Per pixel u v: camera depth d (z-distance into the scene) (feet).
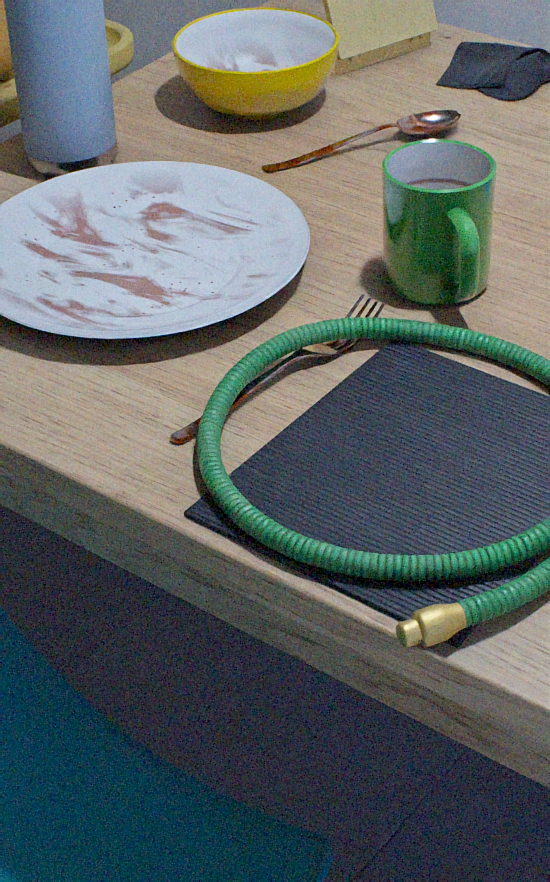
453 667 2.763
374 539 3.019
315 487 3.154
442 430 3.291
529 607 2.866
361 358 3.537
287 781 5.724
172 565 3.402
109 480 3.216
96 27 4.076
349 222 4.041
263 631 3.312
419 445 3.252
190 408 3.407
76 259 3.909
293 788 5.696
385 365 3.492
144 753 3.961
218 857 3.586
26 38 4.038
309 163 4.317
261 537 2.989
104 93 4.194
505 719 2.745
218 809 3.742
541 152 4.323
